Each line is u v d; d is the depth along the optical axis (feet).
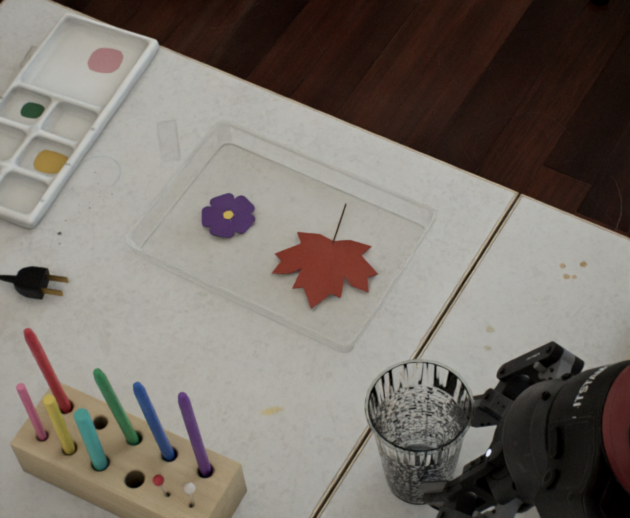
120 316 3.611
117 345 3.562
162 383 3.493
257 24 8.051
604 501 2.455
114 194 3.834
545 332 3.516
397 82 7.749
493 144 7.470
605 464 2.471
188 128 3.951
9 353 3.566
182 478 3.191
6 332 3.602
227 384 3.481
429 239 3.694
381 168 3.834
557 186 7.292
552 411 2.629
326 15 8.062
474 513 2.859
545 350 2.969
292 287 3.614
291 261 3.660
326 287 3.608
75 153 3.868
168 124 3.963
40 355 3.149
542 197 7.258
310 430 3.397
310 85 7.771
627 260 3.623
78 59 4.103
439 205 3.754
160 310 3.615
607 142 7.436
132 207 3.806
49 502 3.328
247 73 7.845
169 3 8.182
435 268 3.641
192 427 3.056
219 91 4.022
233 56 7.922
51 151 3.912
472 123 7.558
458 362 3.481
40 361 3.162
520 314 3.549
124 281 3.671
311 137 3.909
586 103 7.593
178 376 3.502
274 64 7.872
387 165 3.839
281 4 8.130
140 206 3.806
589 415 2.513
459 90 7.693
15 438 3.272
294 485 3.318
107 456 3.234
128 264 3.701
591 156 7.390
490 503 2.976
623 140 7.439
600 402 2.497
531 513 3.247
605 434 2.462
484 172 7.368
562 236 3.676
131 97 4.028
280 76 7.820
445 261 3.652
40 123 3.934
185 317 3.598
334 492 3.304
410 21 8.000
